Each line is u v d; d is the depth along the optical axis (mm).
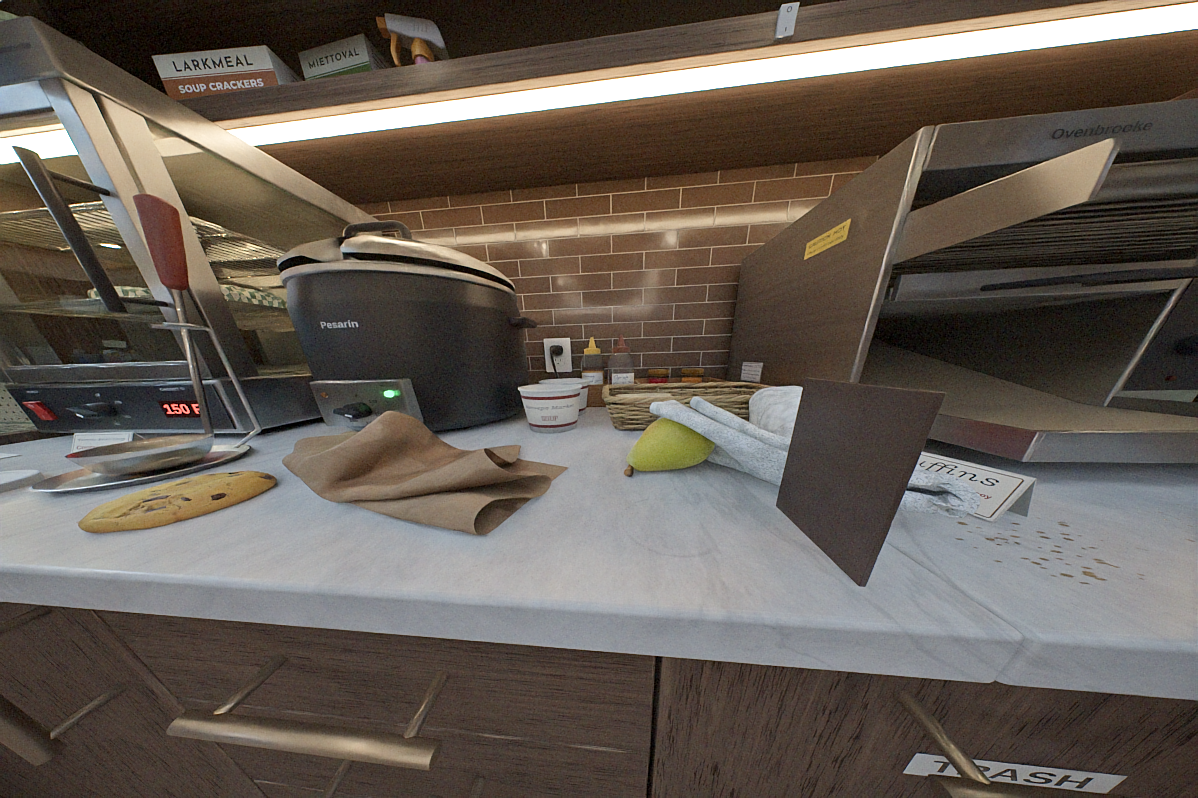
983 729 155
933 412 95
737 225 588
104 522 179
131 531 182
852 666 114
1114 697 138
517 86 375
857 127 461
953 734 159
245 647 201
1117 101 425
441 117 409
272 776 281
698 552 148
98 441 340
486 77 369
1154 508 176
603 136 464
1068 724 148
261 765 274
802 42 332
